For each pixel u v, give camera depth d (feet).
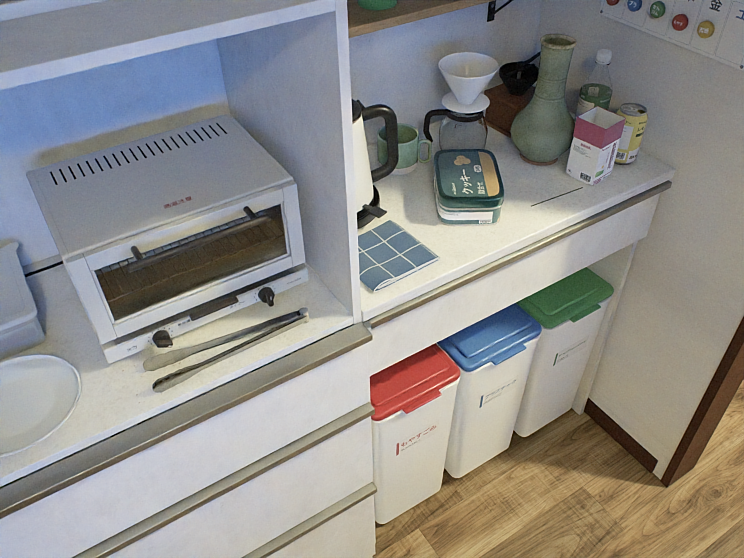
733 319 4.722
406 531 5.736
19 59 2.055
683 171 4.617
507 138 4.991
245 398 3.277
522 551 5.588
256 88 3.539
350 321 3.586
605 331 5.812
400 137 4.723
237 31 2.315
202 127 3.715
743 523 5.747
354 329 3.587
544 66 4.279
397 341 4.007
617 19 4.588
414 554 5.582
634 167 4.662
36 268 3.924
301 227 3.479
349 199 3.068
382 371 4.770
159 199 3.187
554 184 4.515
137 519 3.441
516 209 4.303
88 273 2.933
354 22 3.828
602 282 5.455
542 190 4.463
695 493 5.968
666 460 5.907
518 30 5.173
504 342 5.008
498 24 5.023
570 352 5.673
